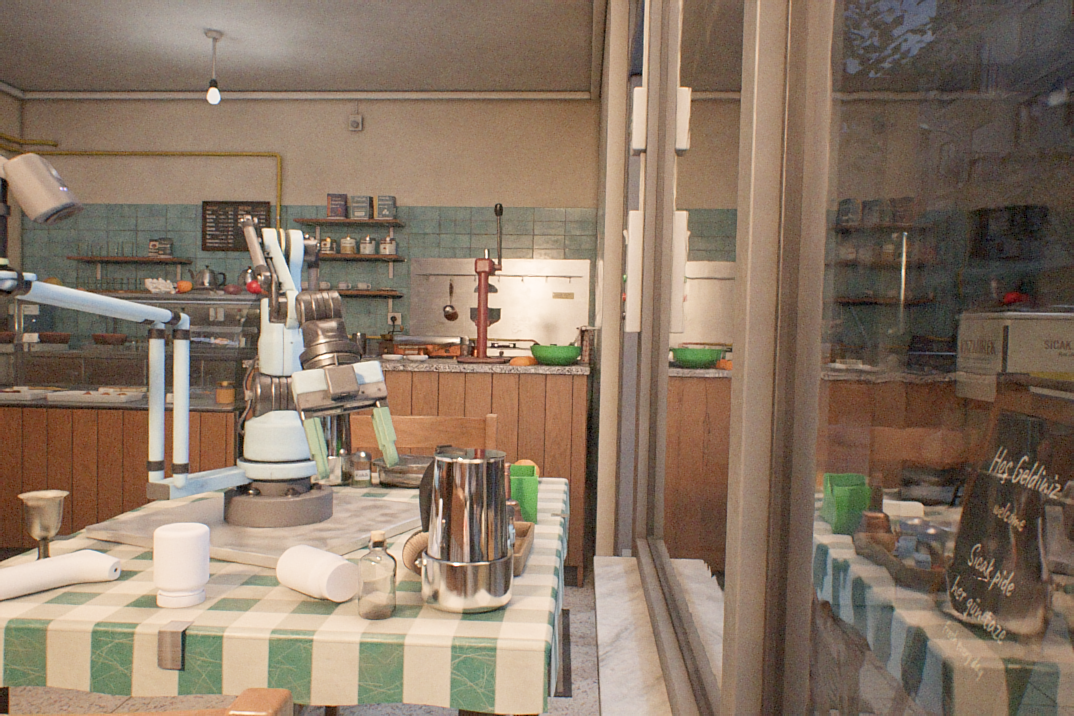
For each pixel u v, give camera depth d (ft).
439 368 10.545
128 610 2.992
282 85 17.737
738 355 2.427
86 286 18.802
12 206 18.516
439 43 14.952
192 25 14.273
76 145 18.692
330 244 17.713
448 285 18.266
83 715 1.586
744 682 2.373
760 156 2.313
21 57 16.169
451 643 2.763
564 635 8.941
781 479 2.305
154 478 3.770
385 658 2.771
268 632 2.811
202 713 1.603
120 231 18.703
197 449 10.788
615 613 5.214
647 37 6.564
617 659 4.482
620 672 4.311
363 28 14.270
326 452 3.029
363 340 17.634
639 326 6.539
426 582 3.063
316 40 14.910
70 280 18.821
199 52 15.683
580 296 18.092
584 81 17.069
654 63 6.369
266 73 16.913
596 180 17.989
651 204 6.413
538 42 14.808
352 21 13.953
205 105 18.469
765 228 2.319
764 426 2.341
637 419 6.692
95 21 14.166
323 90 18.057
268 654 2.797
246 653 2.802
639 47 8.964
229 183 18.504
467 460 3.003
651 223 6.419
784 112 2.272
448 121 18.141
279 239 4.169
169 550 3.002
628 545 10.071
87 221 18.741
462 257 18.235
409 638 2.780
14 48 15.643
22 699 7.232
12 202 18.513
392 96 17.997
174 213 18.607
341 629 2.841
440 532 3.037
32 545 10.983
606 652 4.577
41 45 15.446
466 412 10.611
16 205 18.645
